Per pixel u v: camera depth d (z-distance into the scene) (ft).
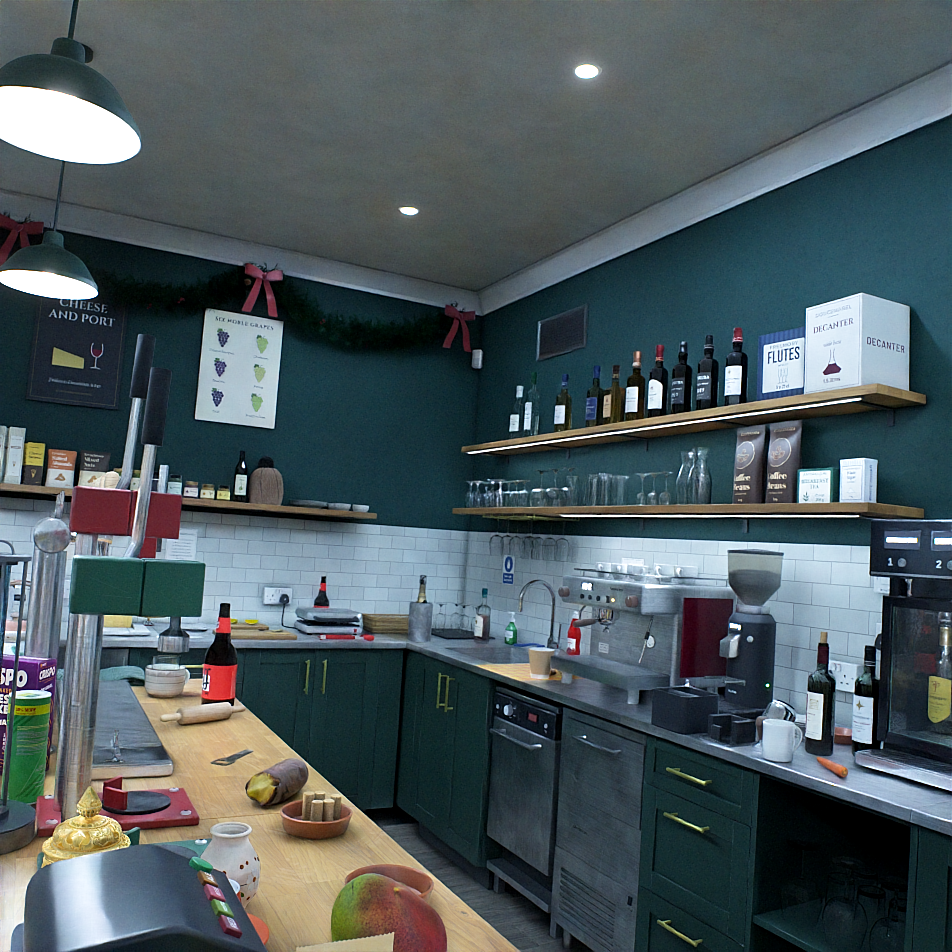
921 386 8.224
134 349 13.691
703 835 7.563
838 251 9.274
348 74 8.881
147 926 2.097
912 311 8.384
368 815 13.838
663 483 11.559
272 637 12.657
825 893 7.390
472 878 11.471
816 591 9.081
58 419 13.097
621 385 12.613
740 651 8.928
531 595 14.213
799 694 9.140
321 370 15.223
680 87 8.709
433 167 11.047
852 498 8.390
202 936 2.131
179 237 13.920
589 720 9.410
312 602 14.926
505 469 15.481
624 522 12.238
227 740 6.100
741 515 9.206
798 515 8.509
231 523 14.302
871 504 7.682
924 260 8.308
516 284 15.396
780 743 6.874
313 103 9.540
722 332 10.807
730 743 7.386
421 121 9.824
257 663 12.434
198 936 2.125
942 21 7.234
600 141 10.028
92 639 3.517
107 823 2.808
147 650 11.700
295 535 14.830
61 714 4.224
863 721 7.156
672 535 11.294
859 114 8.823
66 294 8.875
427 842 12.763
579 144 10.142
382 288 15.759
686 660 9.454
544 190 11.549
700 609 9.584
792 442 9.191
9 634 6.218
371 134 10.222
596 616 10.024
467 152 10.553
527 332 15.245
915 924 5.650
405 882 3.686
